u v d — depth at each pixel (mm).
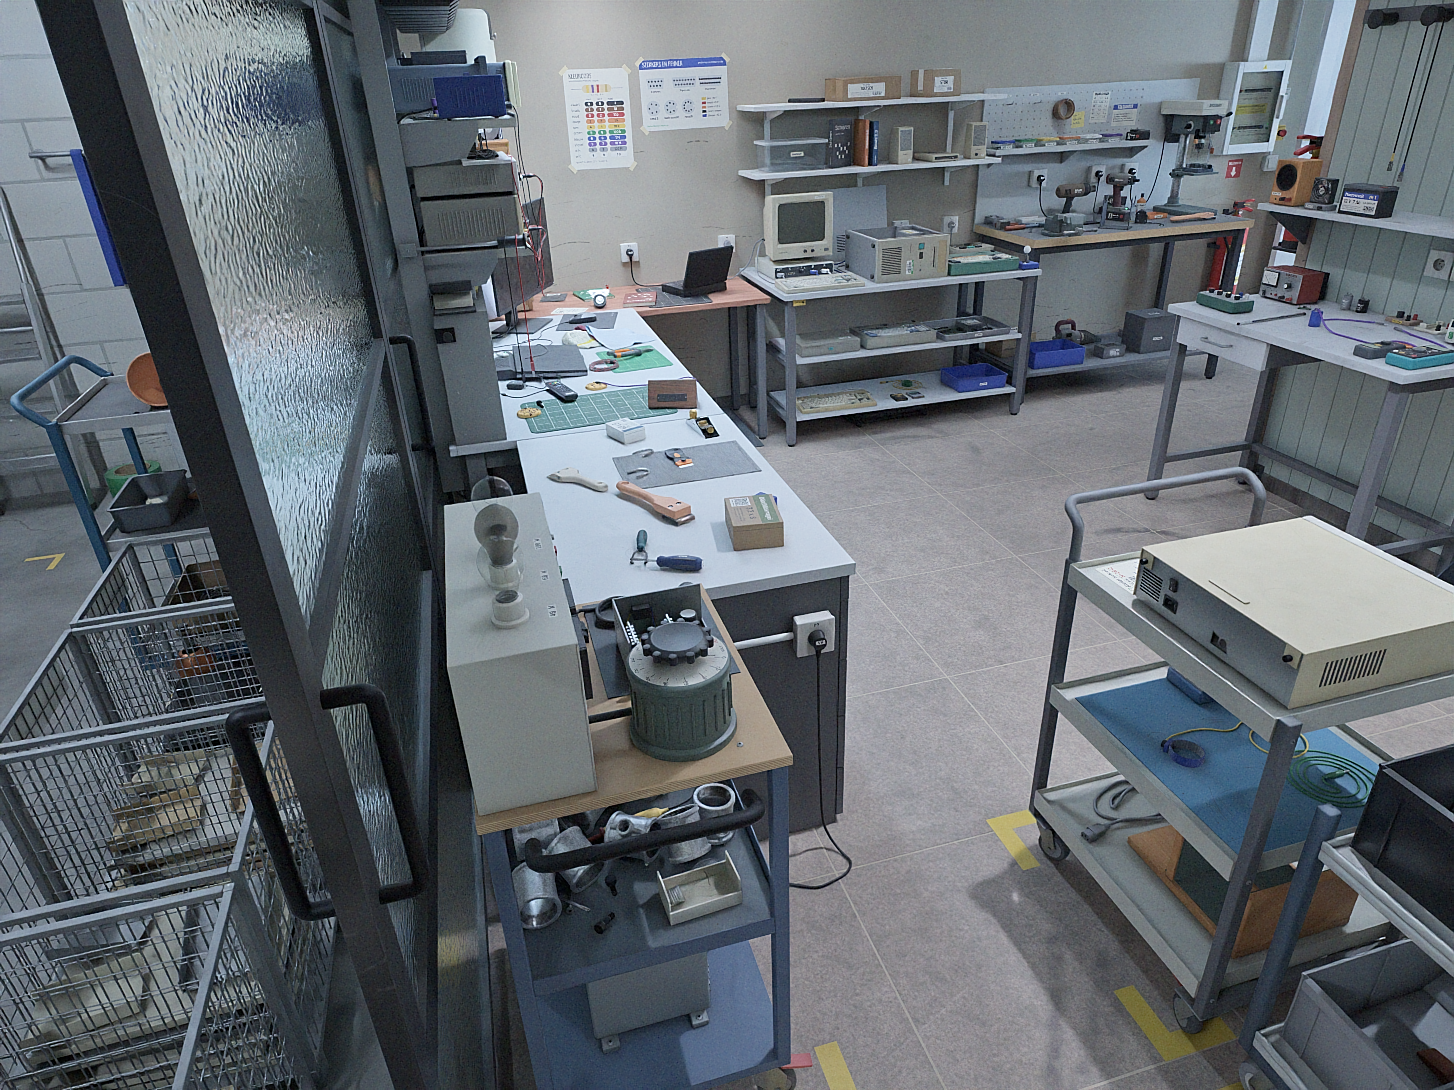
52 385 3915
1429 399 3118
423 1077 977
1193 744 1734
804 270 4417
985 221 4952
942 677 2753
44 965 1955
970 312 5210
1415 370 2655
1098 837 1936
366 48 2186
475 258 2489
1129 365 5450
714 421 2717
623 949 1404
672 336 4792
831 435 4598
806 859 2139
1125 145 4842
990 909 1993
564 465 2452
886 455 4335
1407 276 3125
